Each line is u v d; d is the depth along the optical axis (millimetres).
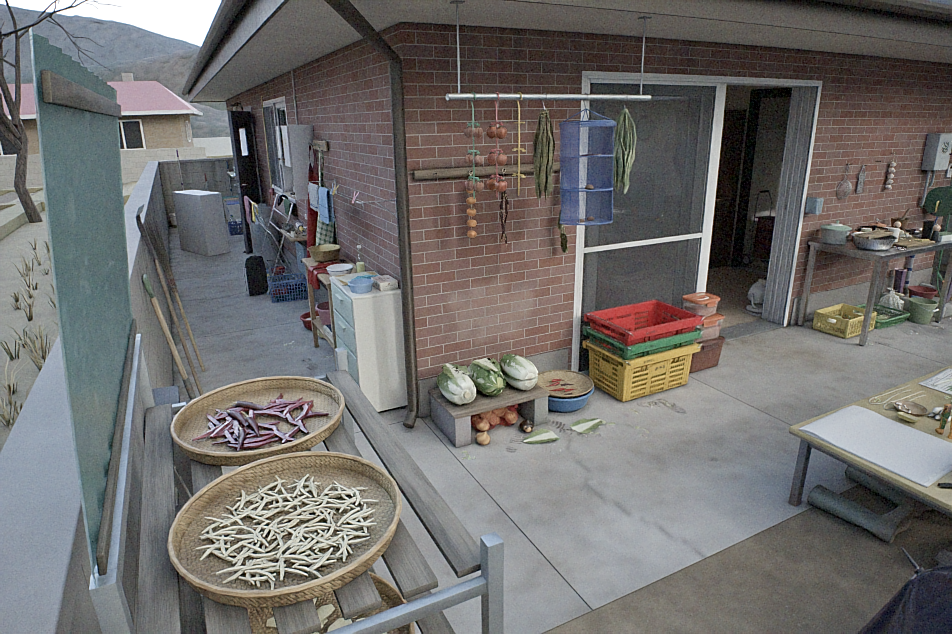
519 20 3095
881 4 3348
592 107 3794
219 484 1177
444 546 1046
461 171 3428
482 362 3637
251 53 4265
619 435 3543
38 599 771
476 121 3417
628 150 3148
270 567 982
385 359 3757
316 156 5306
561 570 2487
